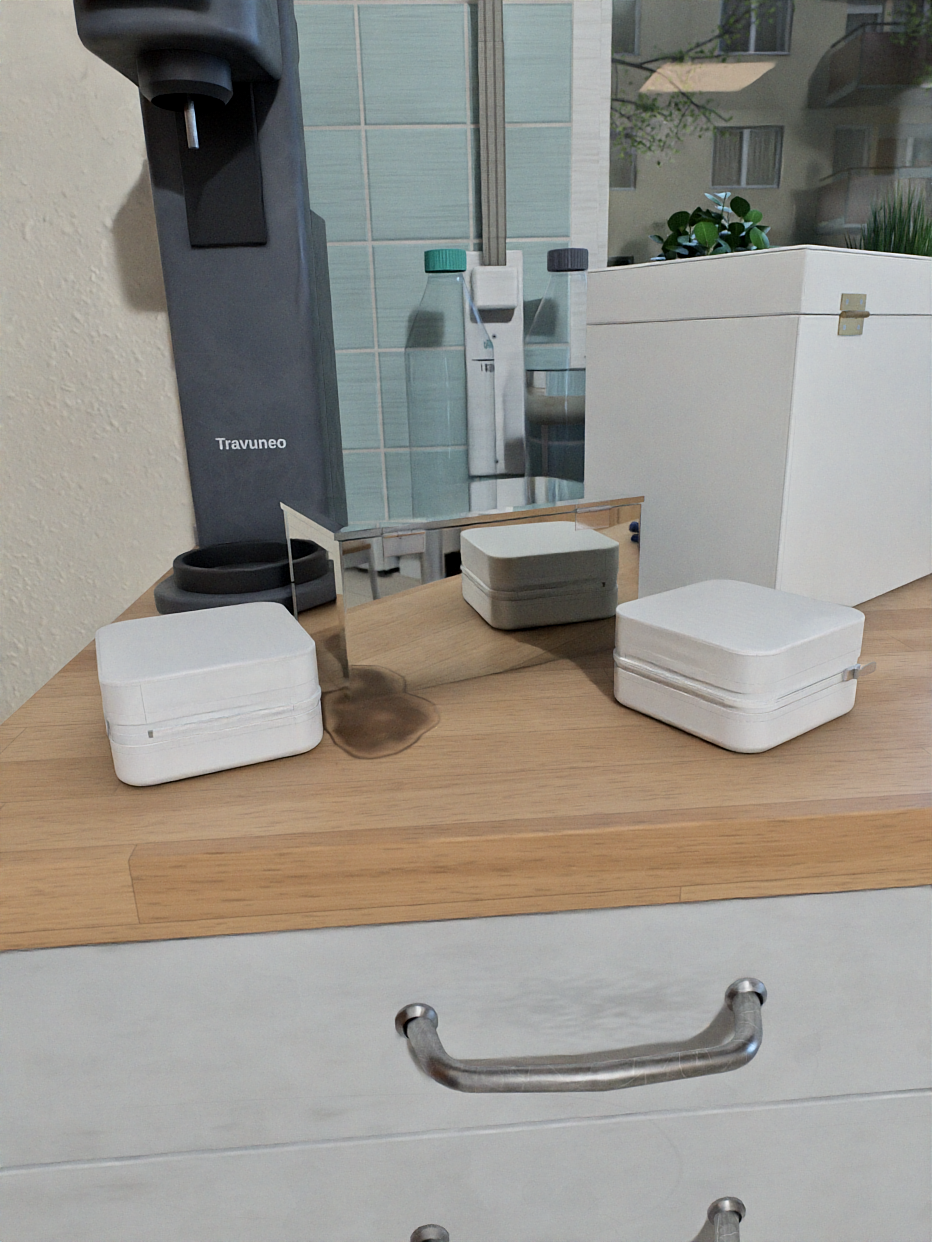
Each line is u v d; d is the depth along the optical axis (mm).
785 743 416
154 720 379
